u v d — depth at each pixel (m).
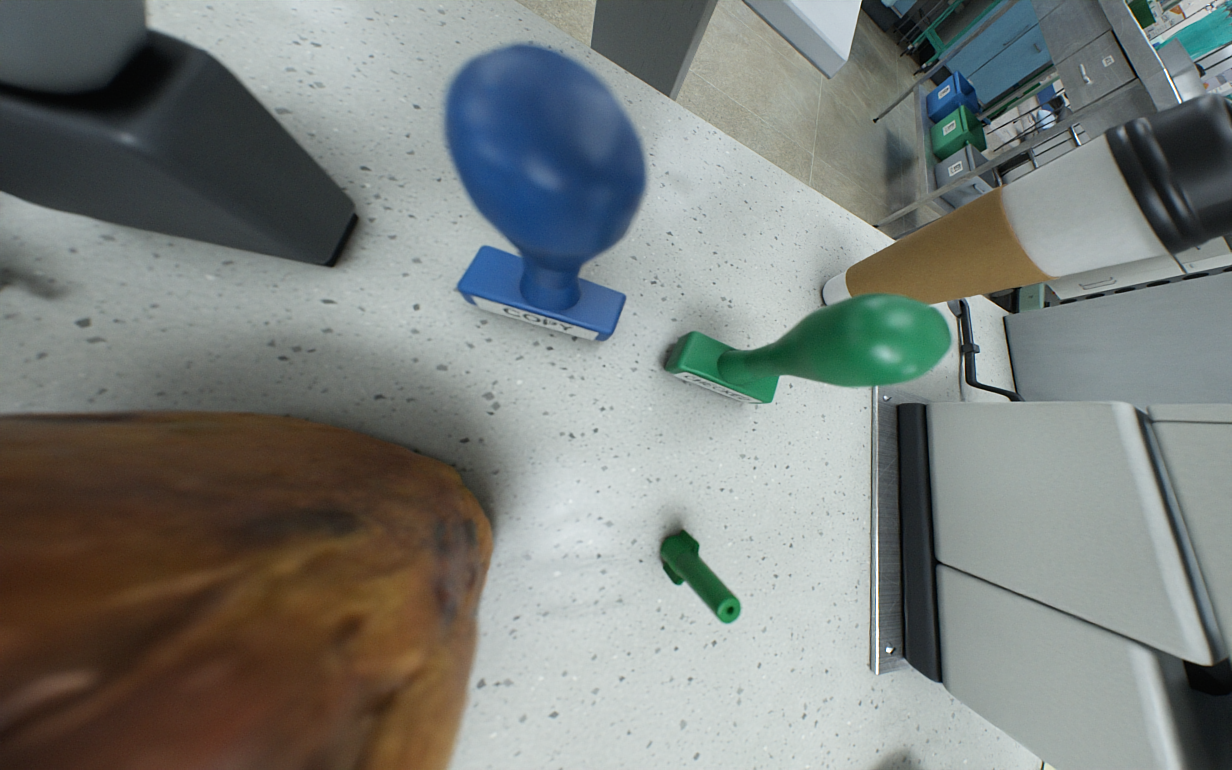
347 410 0.075
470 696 0.073
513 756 0.074
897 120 2.301
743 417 0.126
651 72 0.253
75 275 0.062
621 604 0.091
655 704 0.089
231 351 0.069
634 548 0.096
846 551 0.133
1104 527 0.097
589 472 0.096
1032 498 0.112
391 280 0.085
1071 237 0.087
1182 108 0.071
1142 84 0.964
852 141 1.898
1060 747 0.090
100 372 0.061
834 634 0.120
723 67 1.487
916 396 0.179
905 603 0.134
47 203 0.056
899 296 0.055
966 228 0.104
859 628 0.126
